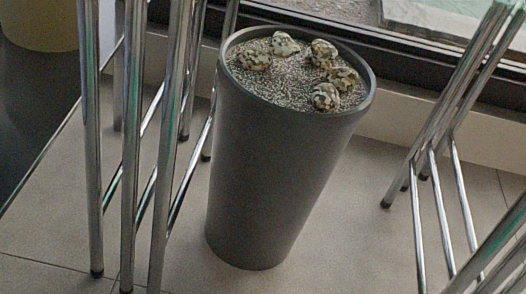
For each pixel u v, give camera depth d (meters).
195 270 0.707
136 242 0.722
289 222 0.647
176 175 0.829
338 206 0.846
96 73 0.451
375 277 0.755
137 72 0.418
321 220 0.817
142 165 0.831
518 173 0.998
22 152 0.480
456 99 0.761
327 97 0.520
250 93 0.508
